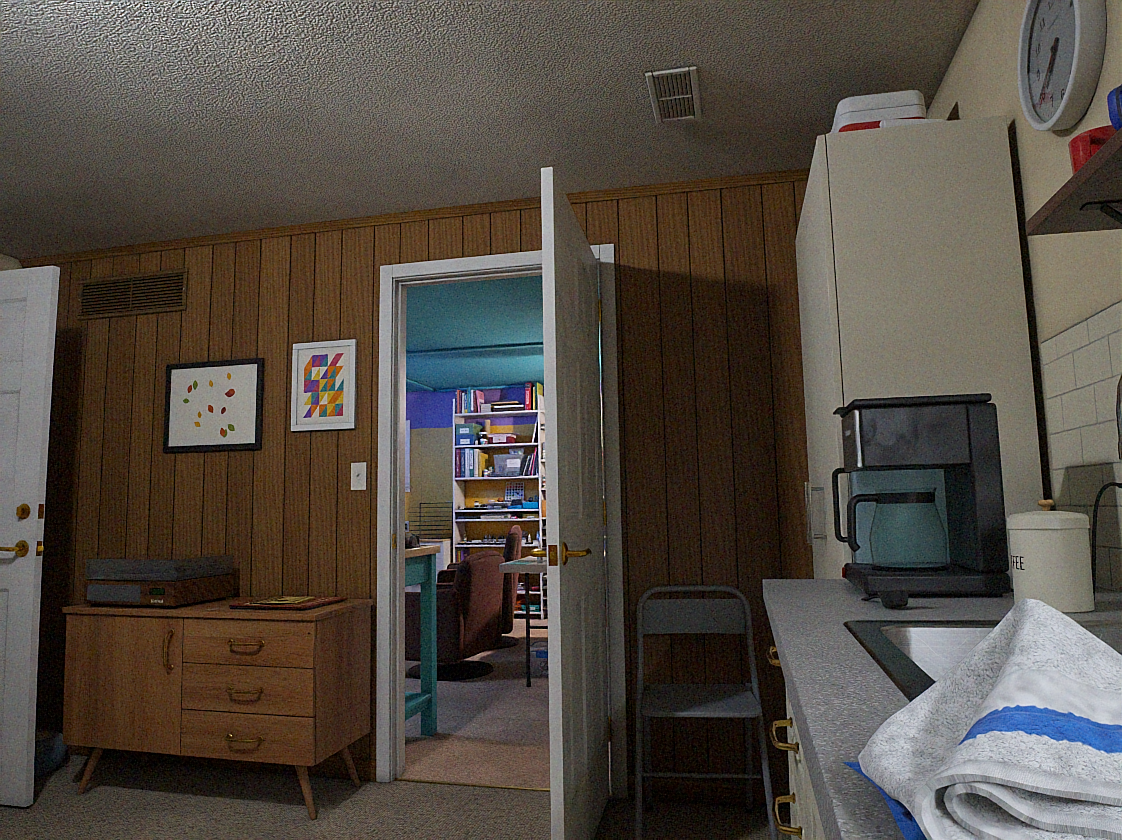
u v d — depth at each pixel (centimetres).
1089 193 101.1
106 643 282.6
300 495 321.8
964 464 130.8
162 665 276.1
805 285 226.7
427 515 798.0
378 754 300.1
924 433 132.6
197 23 192.6
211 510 330.8
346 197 305.7
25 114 233.5
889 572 133.8
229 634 271.3
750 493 280.6
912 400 133.6
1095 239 136.1
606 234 304.1
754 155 275.0
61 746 313.5
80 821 259.1
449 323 519.1
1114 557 132.4
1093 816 30.7
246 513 326.7
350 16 192.1
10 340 292.3
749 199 292.8
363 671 297.2
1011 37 169.6
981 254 168.7
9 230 329.7
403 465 323.9
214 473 332.5
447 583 542.9
